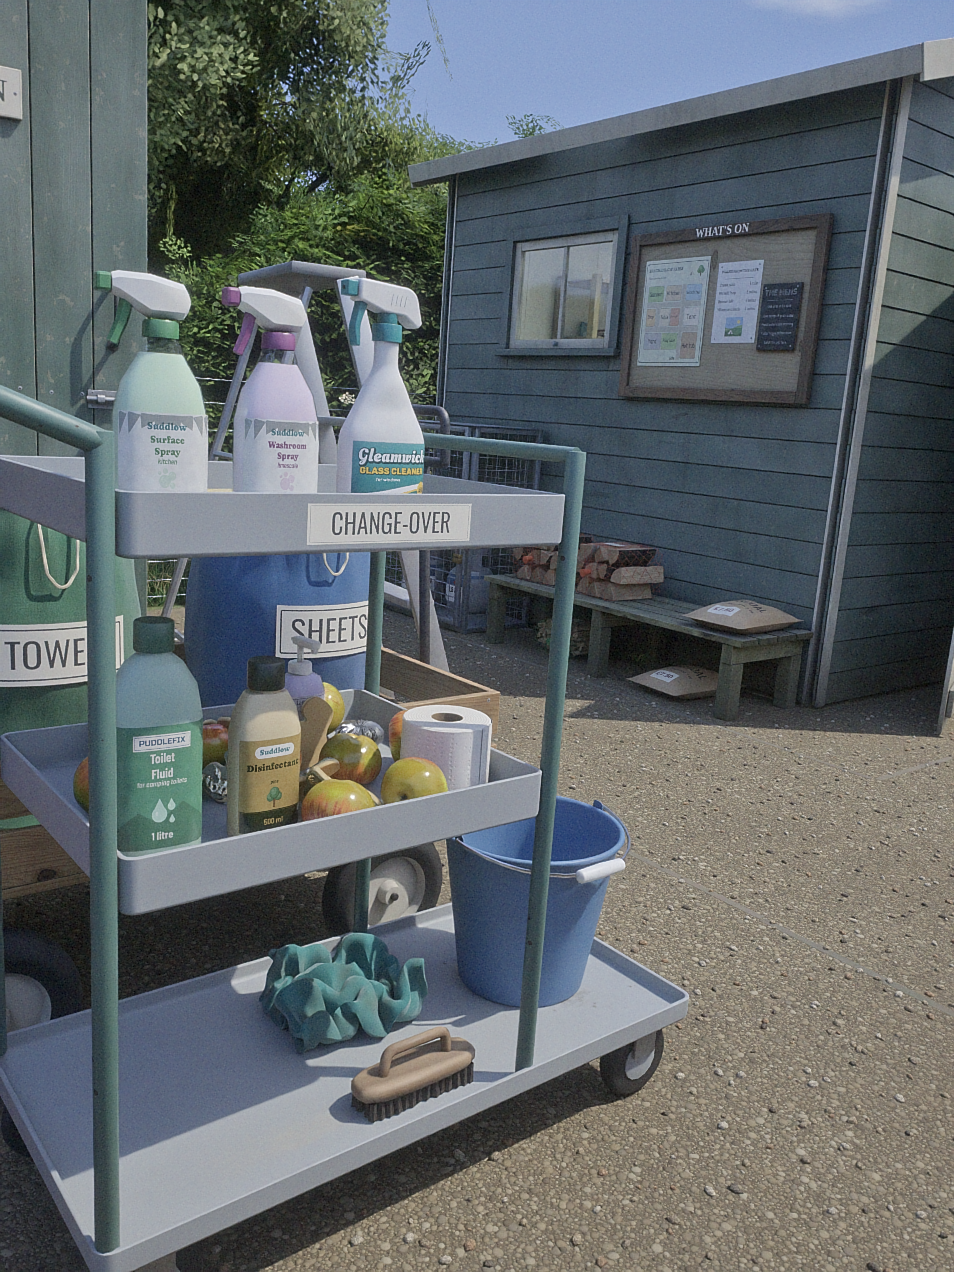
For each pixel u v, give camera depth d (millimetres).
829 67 3503
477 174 5201
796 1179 1452
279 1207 1337
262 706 1112
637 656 4637
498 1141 1486
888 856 2606
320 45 9388
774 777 3146
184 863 1007
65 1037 1422
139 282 971
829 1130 1559
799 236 3799
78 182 2134
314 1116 1299
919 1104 1636
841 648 3967
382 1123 1295
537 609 5112
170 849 1076
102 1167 1022
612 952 1716
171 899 1006
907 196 3625
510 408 5147
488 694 1943
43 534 1549
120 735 1030
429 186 12422
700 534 4290
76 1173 1178
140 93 2156
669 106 4040
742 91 3780
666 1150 1492
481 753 1300
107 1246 1042
